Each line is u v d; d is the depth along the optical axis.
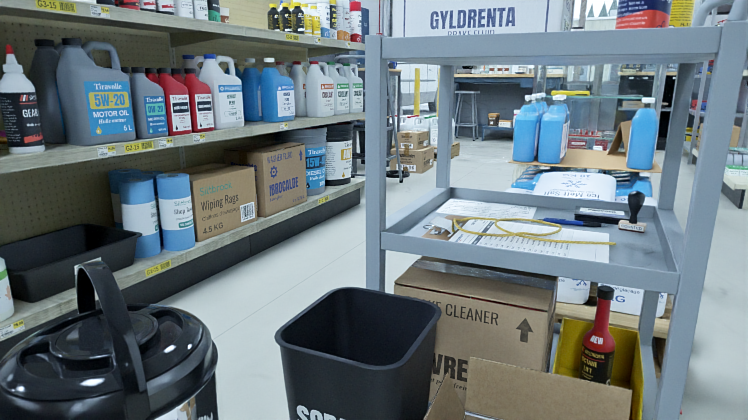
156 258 1.802
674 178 1.059
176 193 1.830
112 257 1.642
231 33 1.959
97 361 0.586
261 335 1.601
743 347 1.537
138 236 1.700
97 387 0.547
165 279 1.855
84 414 0.532
